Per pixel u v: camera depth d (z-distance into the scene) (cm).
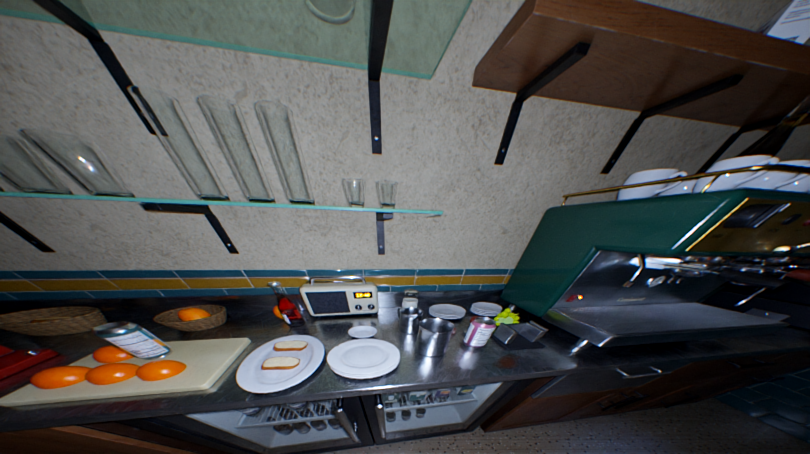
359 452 103.3
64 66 32.8
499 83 39.3
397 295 78.7
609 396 82.6
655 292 64.8
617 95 41.8
